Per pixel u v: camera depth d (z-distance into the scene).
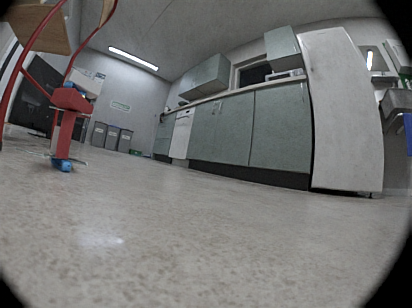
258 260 0.085
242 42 2.143
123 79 3.260
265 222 0.181
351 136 0.498
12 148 0.150
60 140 0.199
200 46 2.509
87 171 0.277
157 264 0.071
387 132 0.398
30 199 0.067
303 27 1.206
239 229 0.152
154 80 3.866
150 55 2.971
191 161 1.792
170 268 0.070
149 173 0.549
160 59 3.118
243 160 1.155
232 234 0.137
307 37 0.741
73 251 0.050
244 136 1.196
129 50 2.765
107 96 3.032
